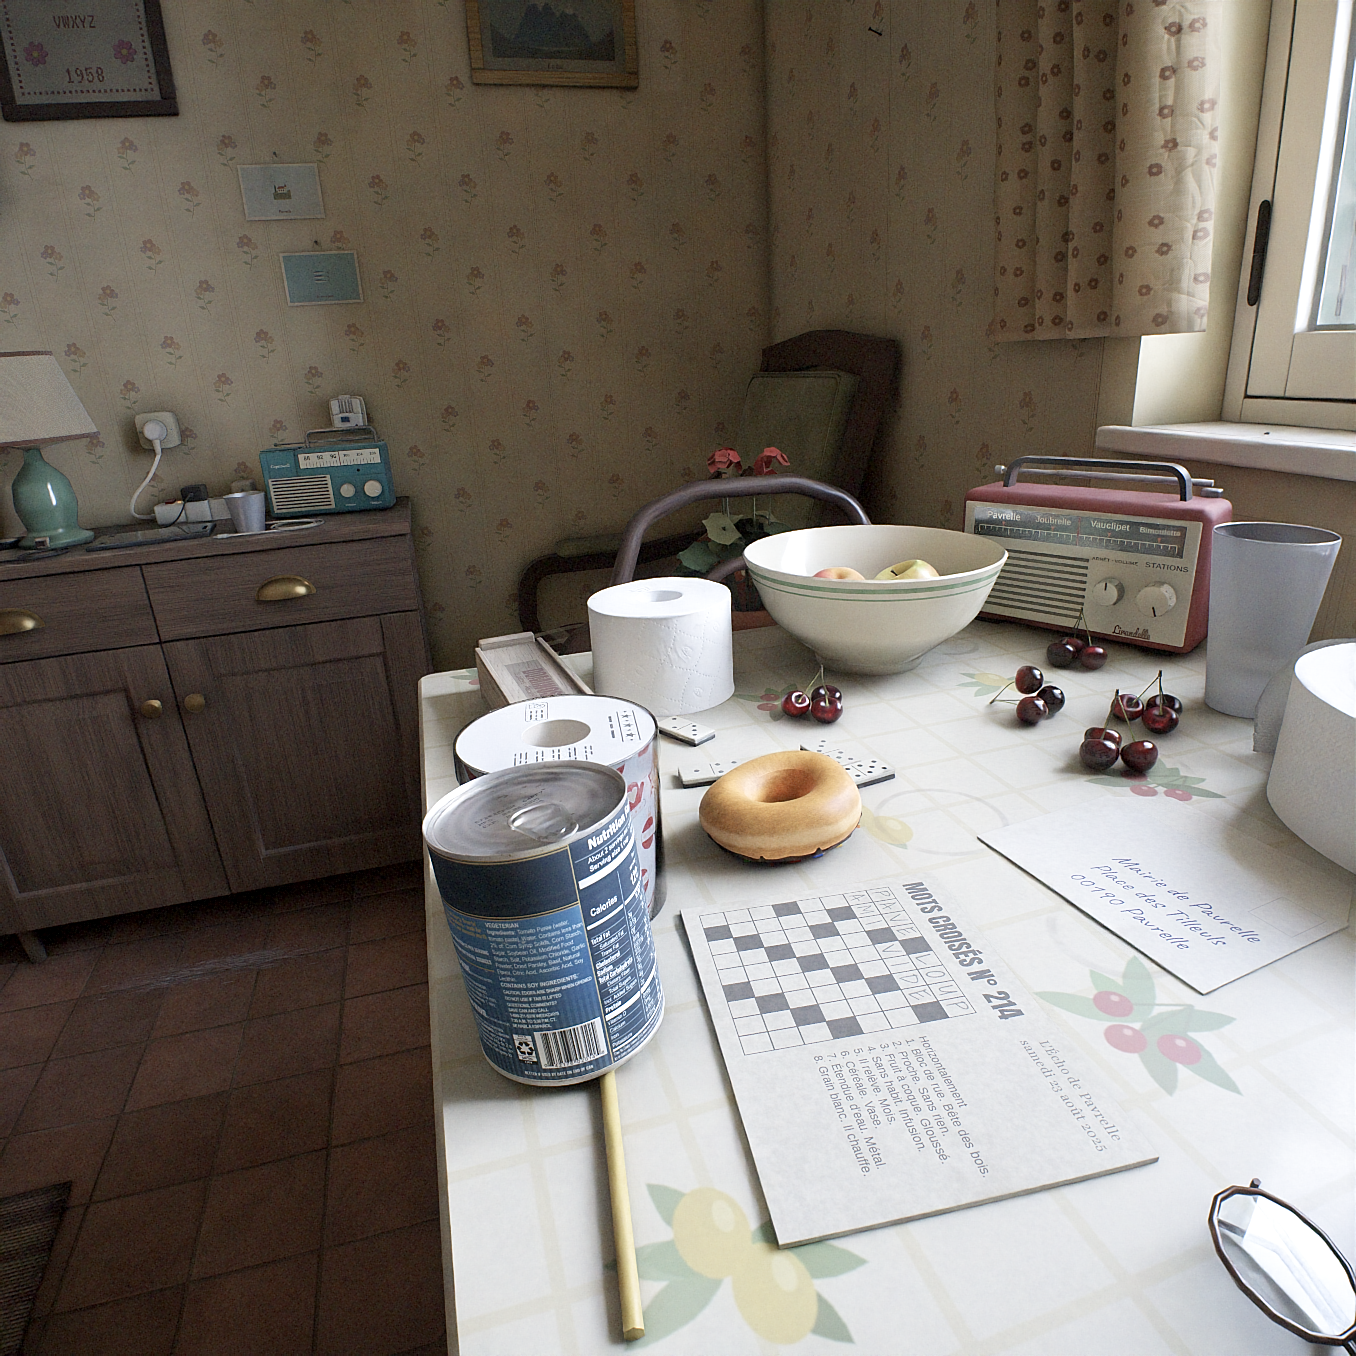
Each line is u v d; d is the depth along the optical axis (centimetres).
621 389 189.7
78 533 150.1
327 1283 100.6
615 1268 28.2
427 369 176.6
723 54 172.5
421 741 71.6
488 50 159.8
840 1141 32.2
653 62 169.3
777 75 171.1
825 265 165.1
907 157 133.3
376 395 175.4
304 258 162.7
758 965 42.2
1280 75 87.3
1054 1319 25.7
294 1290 99.8
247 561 145.1
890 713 71.6
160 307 158.6
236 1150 119.6
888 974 41.0
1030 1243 28.1
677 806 58.5
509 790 38.1
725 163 180.0
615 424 191.9
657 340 188.4
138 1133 122.6
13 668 139.4
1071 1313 25.8
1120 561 80.4
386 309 170.5
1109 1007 38.4
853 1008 39.0
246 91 151.1
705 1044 37.8
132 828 154.2
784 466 163.6
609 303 182.8
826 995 39.9
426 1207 110.3
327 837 166.7
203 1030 143.4
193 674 148.5
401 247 167.6
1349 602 77.3
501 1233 29.6
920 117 128.3
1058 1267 27.3
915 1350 25.2
